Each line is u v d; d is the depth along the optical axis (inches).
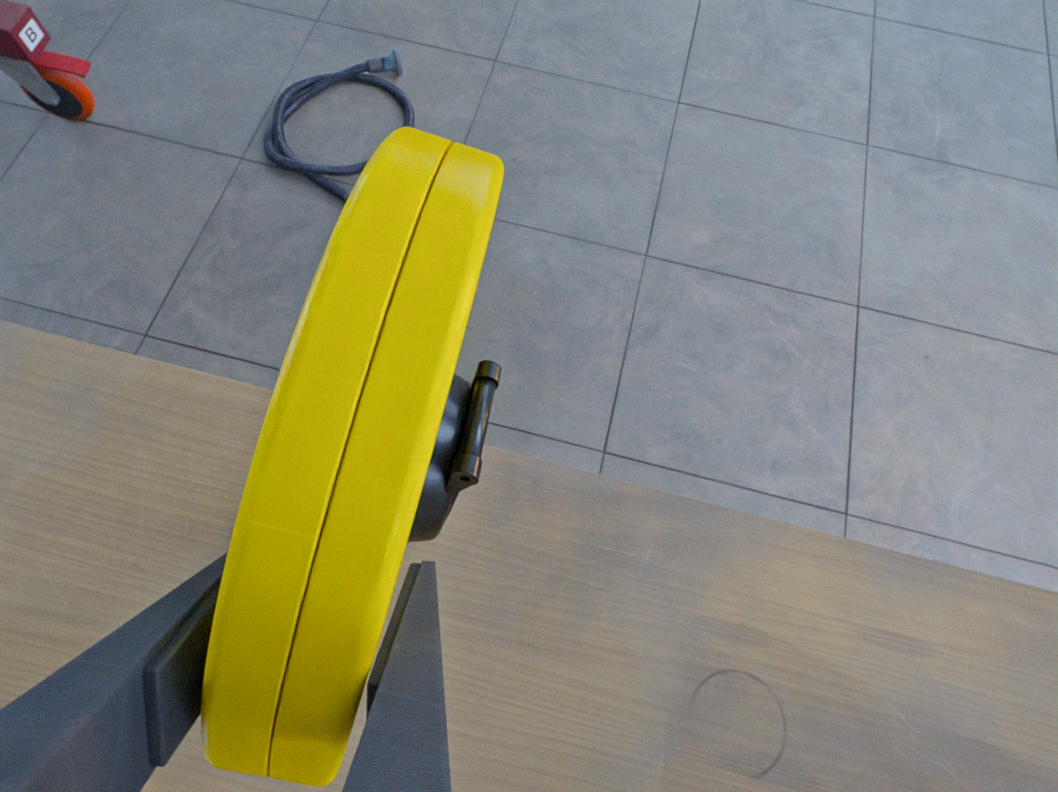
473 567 18.81
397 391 3.22
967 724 17.86
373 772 2.68
